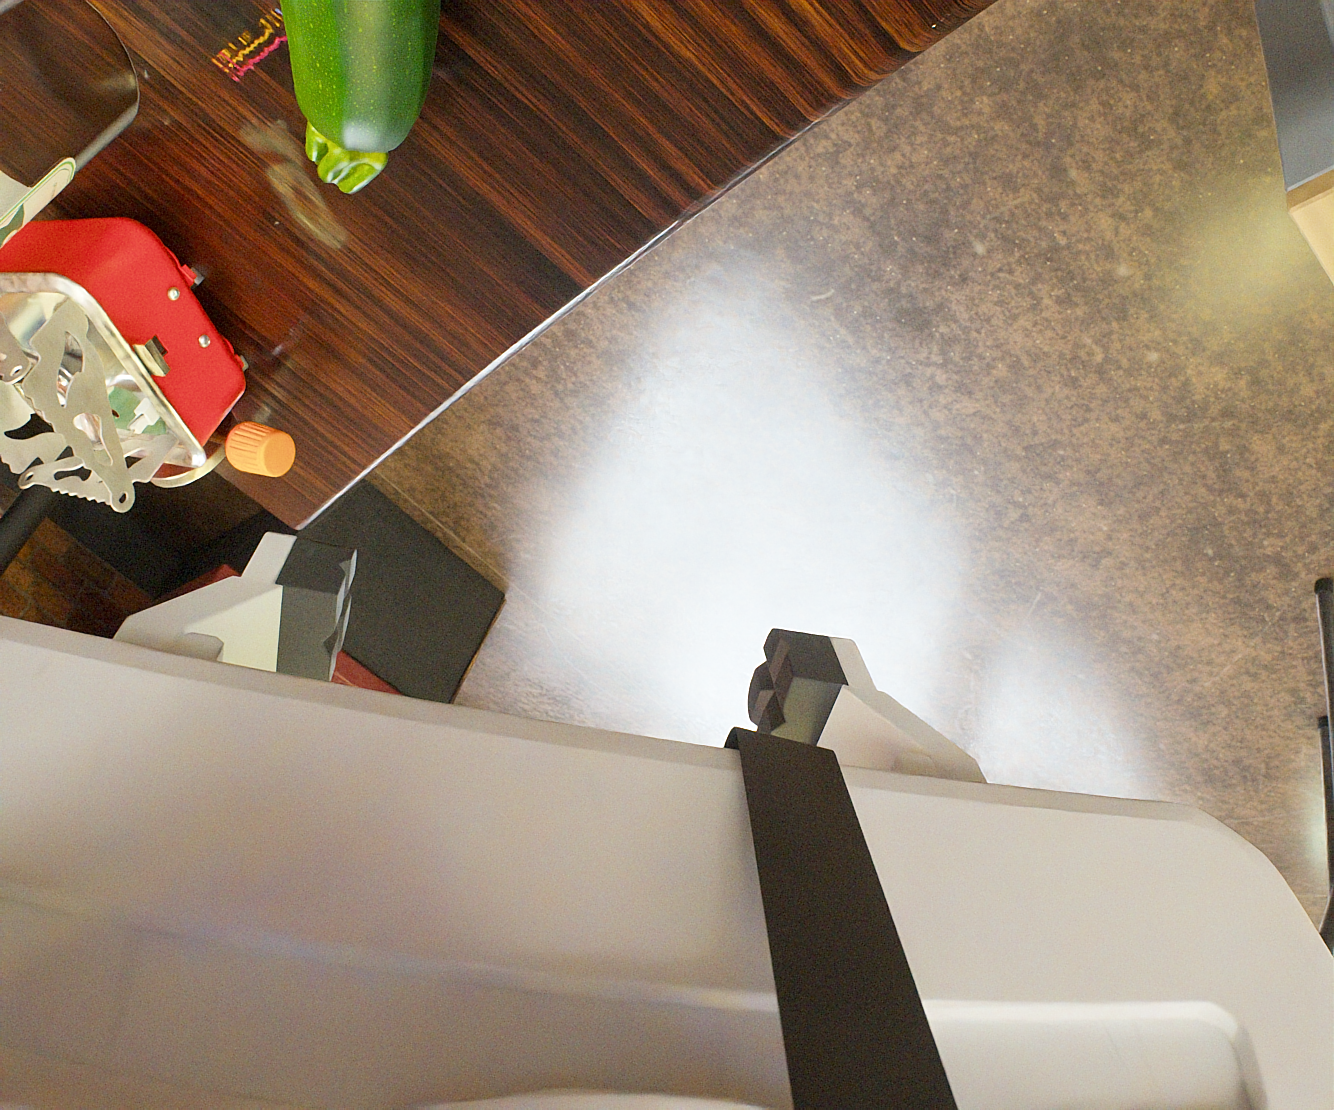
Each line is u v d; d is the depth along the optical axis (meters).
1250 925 0.113
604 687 2.448
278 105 0.274
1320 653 1.416
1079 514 1.386
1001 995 0.094
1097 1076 0.090
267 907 0.081
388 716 0.107
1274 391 1.093
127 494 0.351
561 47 0.229
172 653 0.107
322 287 0.336
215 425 0.375
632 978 0.086
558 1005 0.084
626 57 0.226
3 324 0.323
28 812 0.081
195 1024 0.071
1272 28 0.455
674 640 2.121
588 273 0.288
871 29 0.200
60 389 0.345
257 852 0.086
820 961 0.080
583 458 1.712
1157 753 1.809
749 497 1.634
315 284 0.336
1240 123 0.866
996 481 1.397
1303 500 1.201
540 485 1.827
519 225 0.282
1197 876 0.119
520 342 0.324
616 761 0.112
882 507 1.534
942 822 0.117
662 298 1.349
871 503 1.536
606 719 2.609
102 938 0.075
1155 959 0.104
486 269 0.302
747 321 1.328
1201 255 0.997
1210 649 1.510
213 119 0.287
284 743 0.099
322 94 0.218
